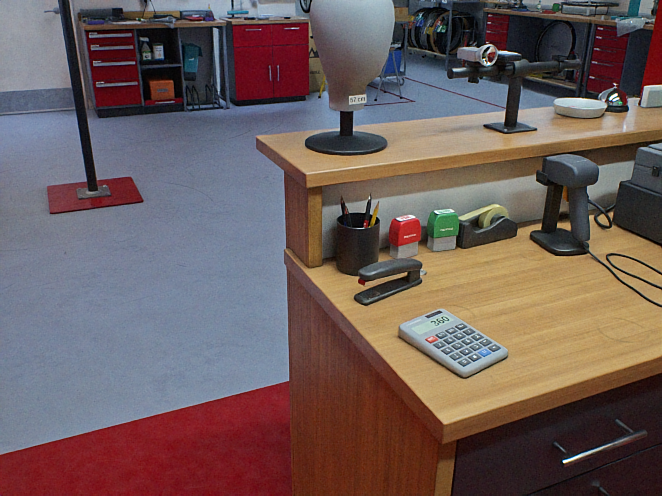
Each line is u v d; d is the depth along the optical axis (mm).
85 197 4235
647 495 1159
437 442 866
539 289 1156
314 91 7864
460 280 1187
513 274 1211
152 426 2186
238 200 4265
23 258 3413
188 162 5065
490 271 1222
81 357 2564
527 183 1416
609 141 1401
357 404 1111
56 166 4944
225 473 1988
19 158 5137
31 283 3149
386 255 1286
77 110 4082
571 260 1270
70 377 2440
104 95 6359
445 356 931
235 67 6818
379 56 1160
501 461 936
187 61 6664
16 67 6441
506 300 1117
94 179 4288
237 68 6831
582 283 1179
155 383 2409
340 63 1168
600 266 1246
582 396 919
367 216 1214
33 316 2857
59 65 6594
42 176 4712
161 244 3593
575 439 993
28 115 6566
